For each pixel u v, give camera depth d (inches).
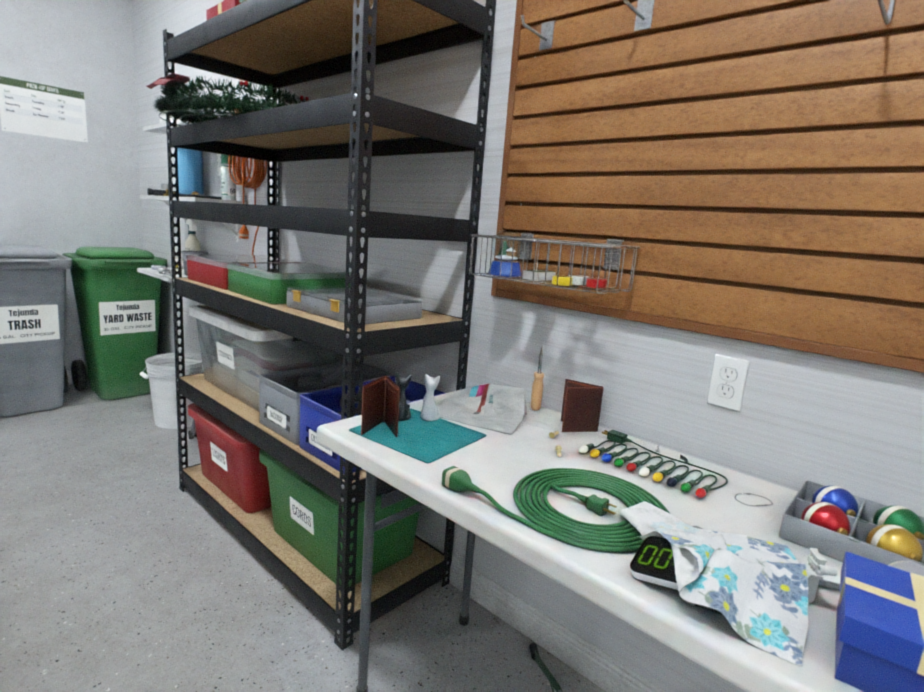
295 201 90.37
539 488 38.73
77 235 134.33
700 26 43.87
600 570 30.22
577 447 47.55
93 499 86.54
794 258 40.99
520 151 57.24
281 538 73.50
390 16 59.89
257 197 99.24
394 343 56.80
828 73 38.40
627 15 47.89
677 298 47.39
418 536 76.45
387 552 68.02
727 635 25.88
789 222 40.97
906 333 36.89
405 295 73.51
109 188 137.36
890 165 36.58
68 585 66.87
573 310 55.60
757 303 43.05
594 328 54.15
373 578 66.65
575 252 53.92
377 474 42.52
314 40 69.91
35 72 122.55
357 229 50.43
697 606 27.56
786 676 23.68
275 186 93.57
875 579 25.74
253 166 99.09
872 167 37.47
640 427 51.82
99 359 126.16
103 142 134.53
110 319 125.08
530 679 57.82
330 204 83.49
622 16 48.21
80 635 59.33
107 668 55.38
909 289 36.55
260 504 79.52
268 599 66.96
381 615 63.78
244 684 54.67
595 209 51.94
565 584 31.02
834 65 38.12
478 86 61.17
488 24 57.81
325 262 86.06
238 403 77.54
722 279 44.68
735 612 26.13
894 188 36.55
